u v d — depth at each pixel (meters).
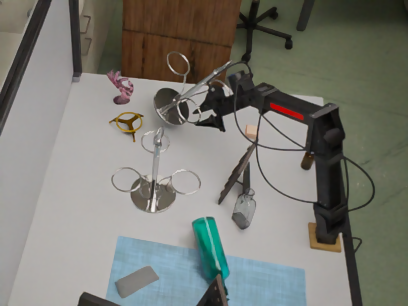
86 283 1.640
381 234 2.702
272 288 1.606
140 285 1.627
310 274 1.633
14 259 1.628
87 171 1.921
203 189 1.852
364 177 2.934
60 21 1.881
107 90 2.189
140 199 1.823
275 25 3.822
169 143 1.799
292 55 3.607
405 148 3.054
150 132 1.835
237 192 1.838
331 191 1.564
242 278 1.630
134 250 1.706
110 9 3.637
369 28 3.762
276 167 1.902
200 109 1.847
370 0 3.972
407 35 3.697
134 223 1.773
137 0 2.996
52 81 1.864
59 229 1.769
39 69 1.665
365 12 3.881
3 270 1.521
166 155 1.956
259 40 3.721
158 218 1.782
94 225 1.774
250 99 1.711
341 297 1.582
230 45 3.015
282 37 3.606
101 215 1.798
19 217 1.630
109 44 3.753
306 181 1.858
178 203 1.818
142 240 1.729
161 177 1.880
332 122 1.529
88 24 2.654
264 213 1.780
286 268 1.647
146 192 1.841
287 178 1.869
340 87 3.392
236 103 1.762
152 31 3.115
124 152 1.972
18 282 1.651
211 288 1.455
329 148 1.489
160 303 1.588
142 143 1.803
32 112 1.641
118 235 1.746
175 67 3.254
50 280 1.651
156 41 3.158
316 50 3.631
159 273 1.651
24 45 1.430
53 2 1.747
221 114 1.781
